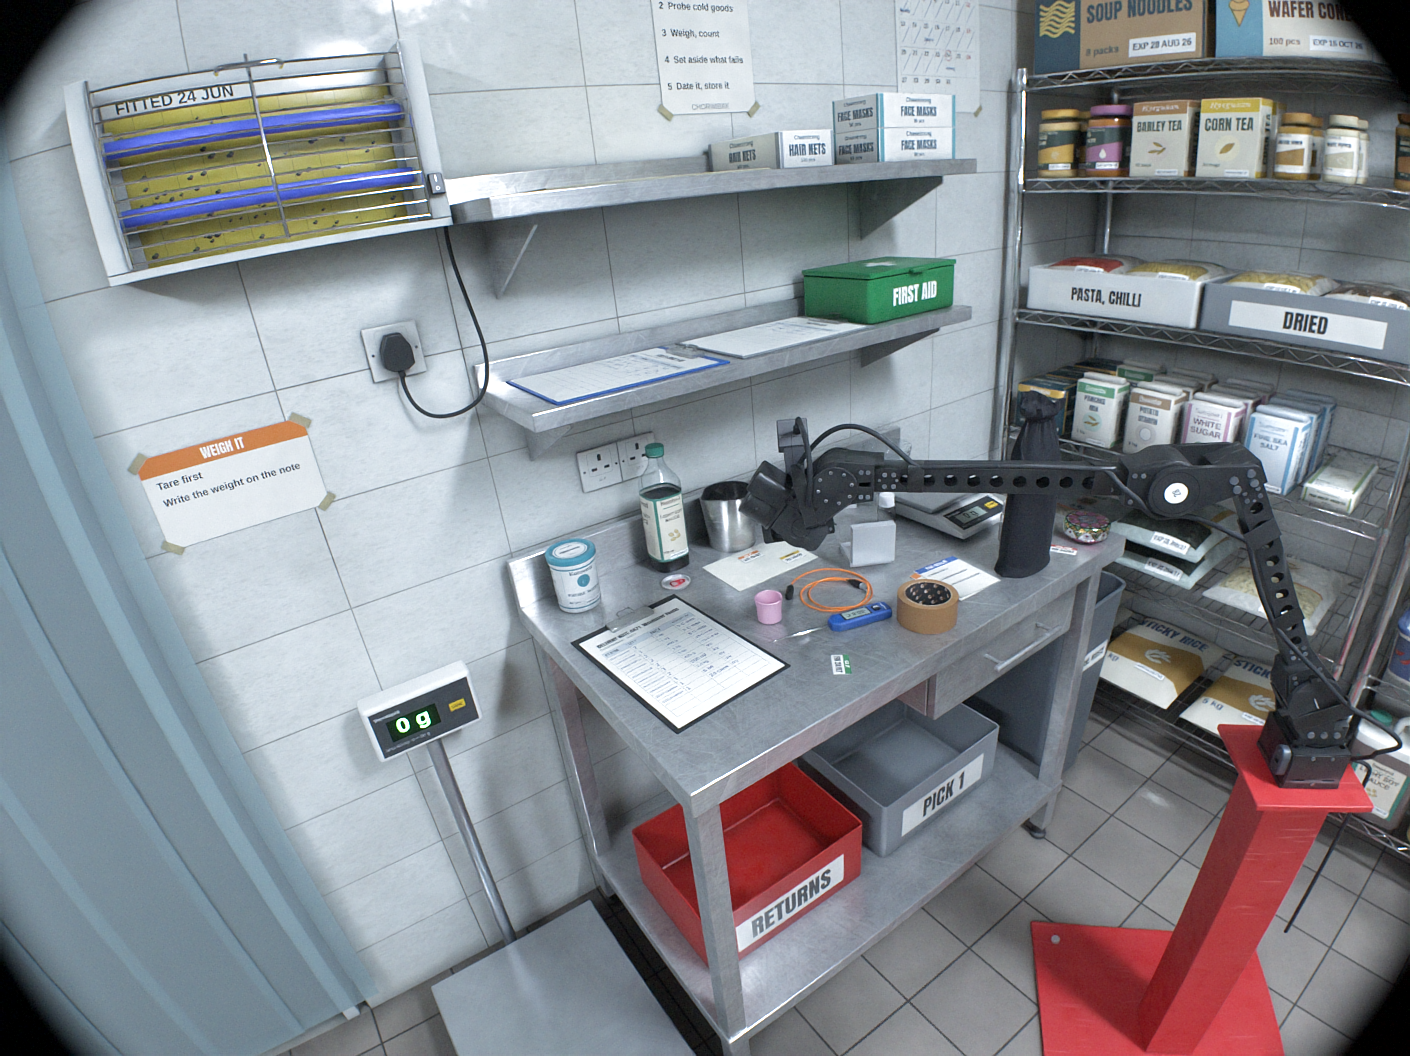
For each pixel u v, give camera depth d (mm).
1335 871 1555
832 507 905
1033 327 2086
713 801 940
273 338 1032
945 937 1590
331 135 890
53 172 799
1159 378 1771
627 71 1193
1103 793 1911
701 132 1308
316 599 1193
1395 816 1435
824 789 1696
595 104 1183
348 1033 1476
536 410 1052
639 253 1321
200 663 1113
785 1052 1393
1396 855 1542
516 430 1299
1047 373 2056
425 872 1498
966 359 1955
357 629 1251
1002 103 1721
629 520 1461
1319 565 1709
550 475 1367
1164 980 1236
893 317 1423
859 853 1510
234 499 1070
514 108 1113
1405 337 1196
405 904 1495
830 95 1436
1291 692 875
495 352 1232
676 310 1404
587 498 1428
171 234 898
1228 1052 1227
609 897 1758
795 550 1480
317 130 956
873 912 1465
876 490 909
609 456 1415
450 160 1088
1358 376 1651
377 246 1072
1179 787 1888
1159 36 1371
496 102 1095
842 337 1325
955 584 1299
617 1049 1329
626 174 1242
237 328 999
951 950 1559
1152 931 1510
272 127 848
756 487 933
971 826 1638
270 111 840
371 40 966
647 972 1587
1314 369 1739
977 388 2024
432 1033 1475
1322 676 841
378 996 1531
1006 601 1242
